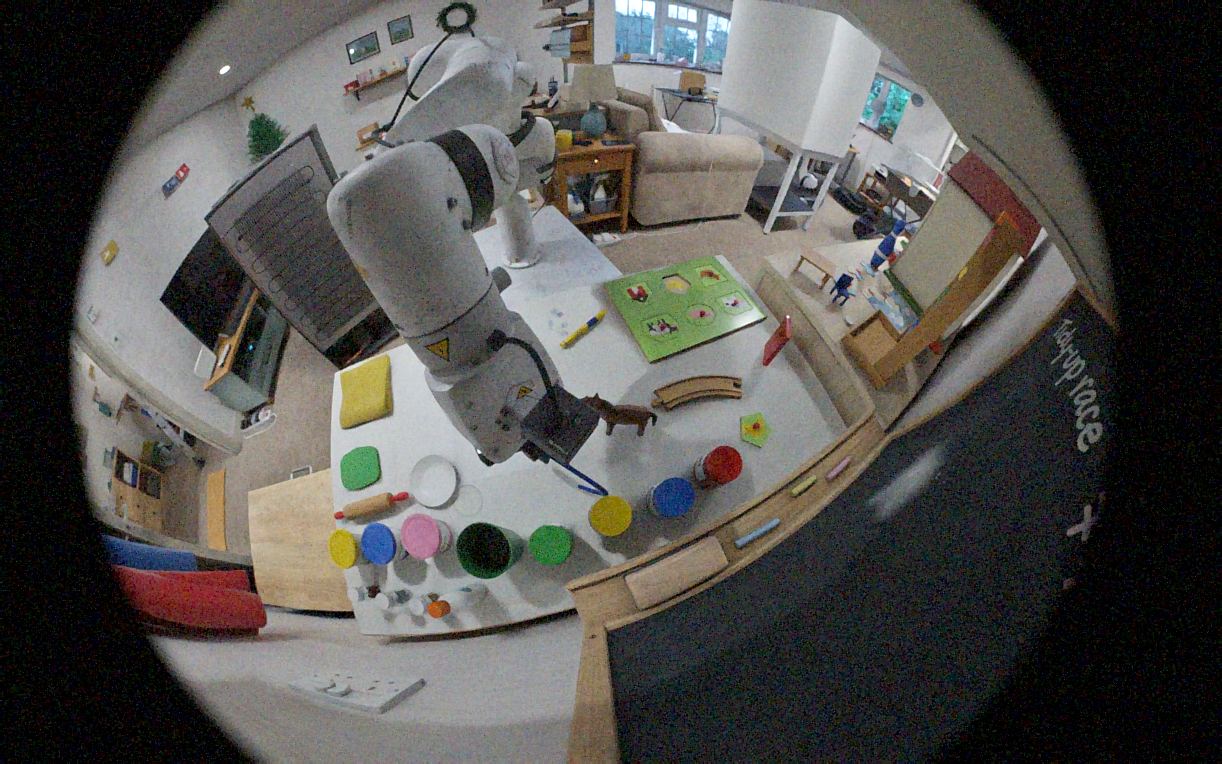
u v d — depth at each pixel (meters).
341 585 0.479
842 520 0.217
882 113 1.679
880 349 0.456
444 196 0.132
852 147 2.356
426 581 0.340
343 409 0.460
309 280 0.859
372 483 0.411
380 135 1.681
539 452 0.301
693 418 0.485
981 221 0.240
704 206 1.822
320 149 0.616
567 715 0.104
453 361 0.177
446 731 0.079
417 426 0.473
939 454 0.157
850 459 0.333
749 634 0.129
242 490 0.891
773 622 0.128
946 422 0.194
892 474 0.219
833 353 0.480
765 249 1.857
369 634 0.271
